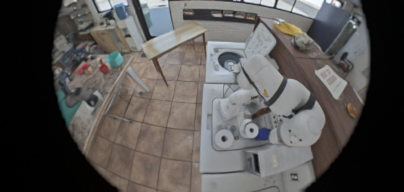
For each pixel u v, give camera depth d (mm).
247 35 2535
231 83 874
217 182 352
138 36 2344
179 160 953
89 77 760
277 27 873
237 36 2566
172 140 1134
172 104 1534
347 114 248
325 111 297
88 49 1612
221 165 425
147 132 1154
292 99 185
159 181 712
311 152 287
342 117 247
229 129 535
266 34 847
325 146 243
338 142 183
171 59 2296
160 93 1656
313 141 115
